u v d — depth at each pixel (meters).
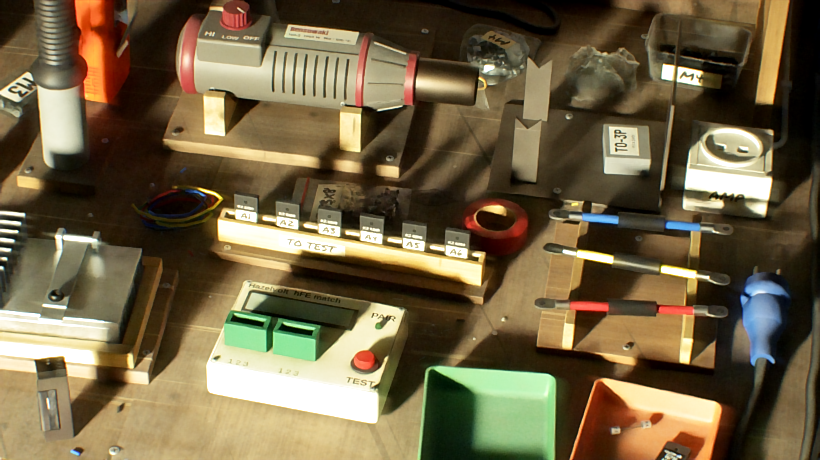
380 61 1.870
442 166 1.909
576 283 1.732
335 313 1.687
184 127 1.920
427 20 2.095
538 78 1.935
